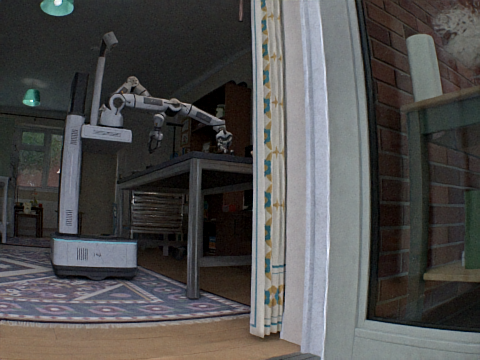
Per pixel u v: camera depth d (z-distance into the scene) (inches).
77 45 162.83
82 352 36.84
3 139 157.44
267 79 51.56
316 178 42.39
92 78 206.13
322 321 38.86
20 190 251.46
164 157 229.76
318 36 43.58
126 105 92.27
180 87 224.46
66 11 111.99
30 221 250.67
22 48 159.31
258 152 49.60
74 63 183.39
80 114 90.47
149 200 154.00
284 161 52.71
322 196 41.29
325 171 41.23
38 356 32.86
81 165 273.97
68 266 81.32
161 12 138.41
